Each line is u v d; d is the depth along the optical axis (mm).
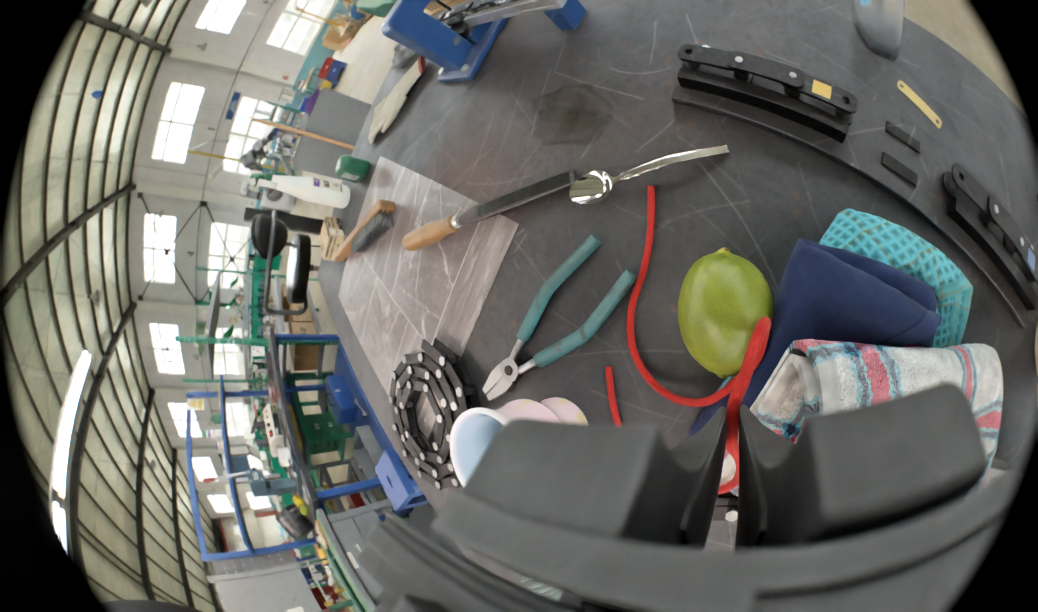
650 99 215
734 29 160
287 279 1318
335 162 1649
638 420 209
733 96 160
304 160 1489
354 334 548
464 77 367
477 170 342
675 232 203
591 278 244
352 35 6241
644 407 208
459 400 302
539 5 237
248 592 619
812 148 133
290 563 1058
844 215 108
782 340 114
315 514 1109
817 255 102
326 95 1365
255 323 7244
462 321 336
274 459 3515
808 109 119
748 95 147
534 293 278
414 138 456
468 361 327
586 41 256
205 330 1644
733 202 176
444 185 381
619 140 233
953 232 54
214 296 2012
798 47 126
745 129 167
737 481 118
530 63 304
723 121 178
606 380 224
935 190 63
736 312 125
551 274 268
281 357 2300
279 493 1154
